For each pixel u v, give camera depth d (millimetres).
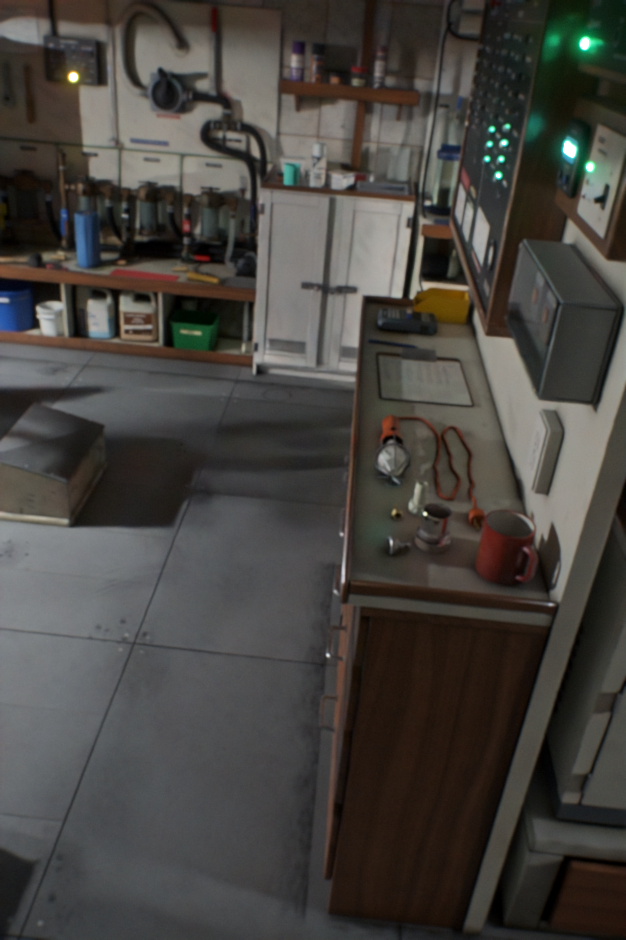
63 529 2833
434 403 1903
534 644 1294
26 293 4204
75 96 4038
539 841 1558
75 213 4030
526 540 1272
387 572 1322
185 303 4389
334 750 1792
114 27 3870
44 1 3838
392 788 1492
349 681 1420
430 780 1473
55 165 4214
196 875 1759
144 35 3877
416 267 3847
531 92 1343
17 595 2512
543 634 1277
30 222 4237
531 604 1248
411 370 2061
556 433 1311
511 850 1705
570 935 1700
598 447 1134
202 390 3909
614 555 1396
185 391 3885
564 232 1444
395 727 1412
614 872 1559
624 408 1073
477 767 1446
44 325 4231
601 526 1168
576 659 1541
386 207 3633
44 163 4213
